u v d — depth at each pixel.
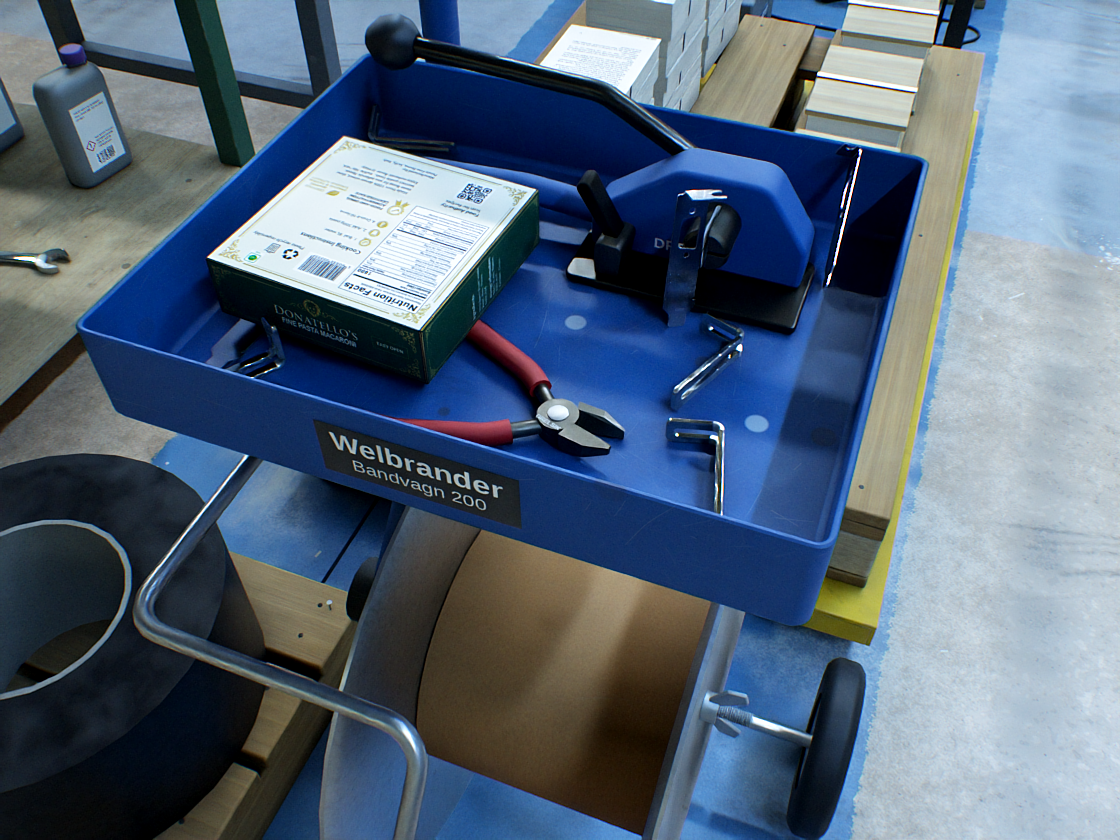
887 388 1.304
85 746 0.897
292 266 0.512
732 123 0.592
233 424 0.476
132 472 1.117
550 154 0.655
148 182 1.700
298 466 0.481
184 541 0.510
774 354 0.538
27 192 1.683
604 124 0.624
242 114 1.691
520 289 0.576
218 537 1.055
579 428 0.486
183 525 1.066
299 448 0.469
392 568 0.631
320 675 1.176
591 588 0.734
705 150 0.553
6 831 0.921
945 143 1.703
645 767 0.691
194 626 0.981
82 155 1.642
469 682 0.722
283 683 0.456
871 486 1.193
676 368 0.531
